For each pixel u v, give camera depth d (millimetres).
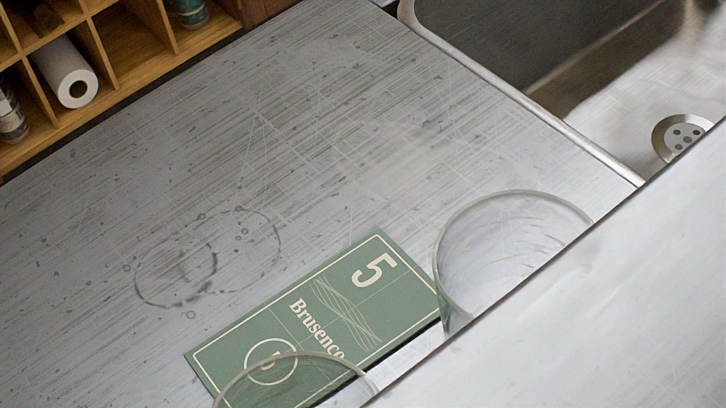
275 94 596
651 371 233
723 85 758
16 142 1823
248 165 559
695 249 255
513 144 537
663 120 741
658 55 793
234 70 618
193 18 1941
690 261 253
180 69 1966
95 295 512
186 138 583
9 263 538
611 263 257
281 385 454
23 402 472
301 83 599
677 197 268
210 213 539
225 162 564
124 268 522
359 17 634
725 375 229
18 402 473
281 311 483
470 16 689
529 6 726
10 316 512
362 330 468
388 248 499
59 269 529
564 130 536
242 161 562
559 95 779
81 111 1856
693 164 275
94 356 485
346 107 578
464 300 474
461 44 701
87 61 1962
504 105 559
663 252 257
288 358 464
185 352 479
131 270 520
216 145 574
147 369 475
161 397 463
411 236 506
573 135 533
